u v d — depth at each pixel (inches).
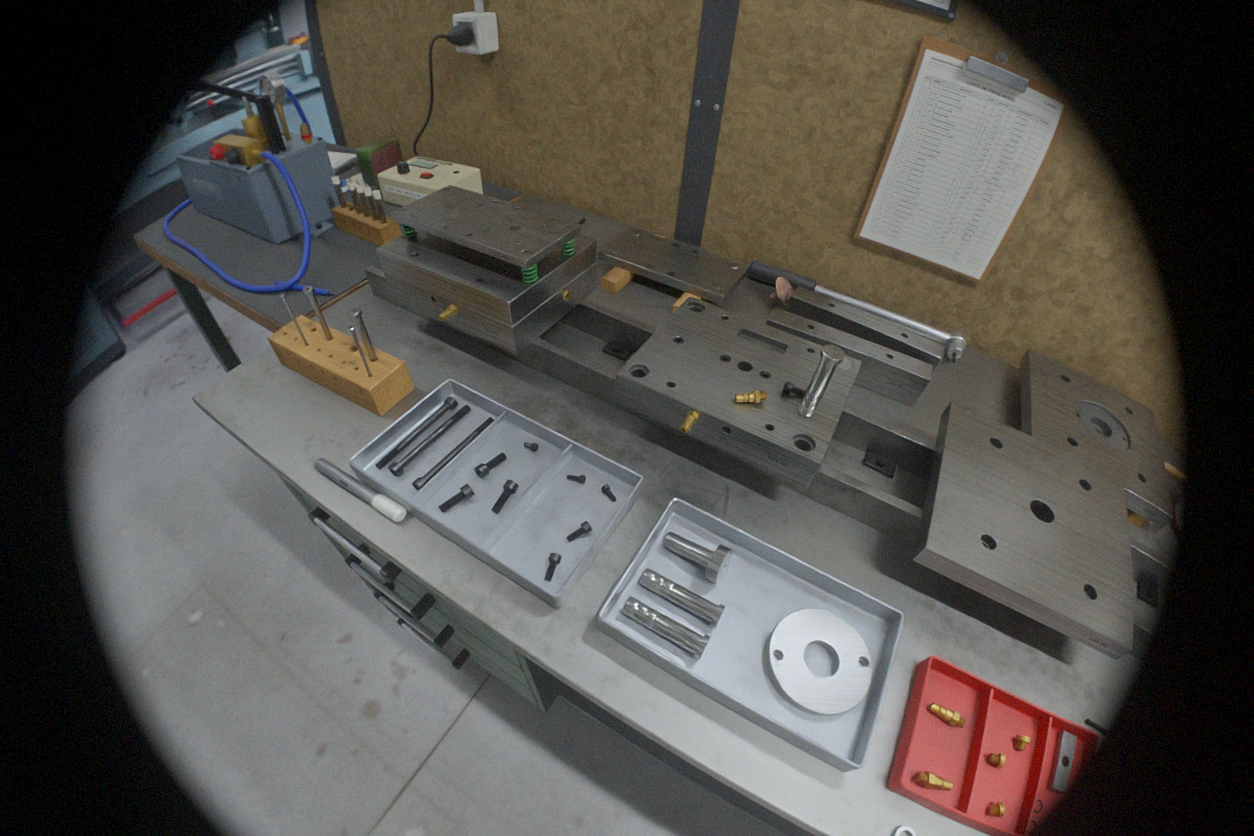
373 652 46.44
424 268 24.64
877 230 30.96
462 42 33.61
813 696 16.52
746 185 33.96
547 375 27.43
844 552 21.05
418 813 37.84
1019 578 17.12
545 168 41.64
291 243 36.25
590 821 38.50
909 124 25.96
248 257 34.84
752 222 35.55
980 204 26.60
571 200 42.53
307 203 36.49
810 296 30.23
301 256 34.94
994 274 28.92
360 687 44.17
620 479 22.70
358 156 40.17
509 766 40.91
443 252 25.72
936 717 16.47
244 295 31.48
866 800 14.84
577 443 22.75
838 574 20.35
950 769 15.27
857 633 18.06
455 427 24.35
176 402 66.48
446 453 23.26
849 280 34.55
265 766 38.58
